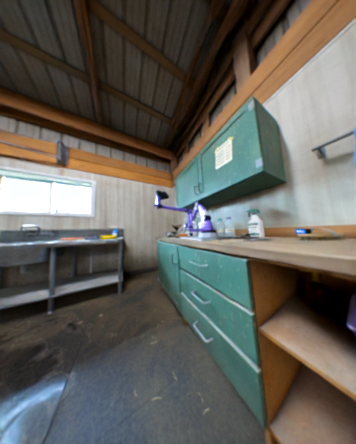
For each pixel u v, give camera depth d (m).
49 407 0.457
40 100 1.679
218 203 1.253
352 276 0.221
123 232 1.874
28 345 0.721
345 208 0.545
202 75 1.336
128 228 1.919
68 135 1.826
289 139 0.726
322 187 0.607
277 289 0.473
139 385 0.514
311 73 0.639
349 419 0.358
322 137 0.606
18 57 1.330
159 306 1.056
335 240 0.466
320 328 0.368
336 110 0.566
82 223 1.621
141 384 0.517
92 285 1.200
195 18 1.268
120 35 1.295
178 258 0.875
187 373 0.551
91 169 1.756
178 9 1.209
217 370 0.559
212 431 0.390
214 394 0.477
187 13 1.235
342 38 0.549
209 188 0.951
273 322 0.397
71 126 1.694
